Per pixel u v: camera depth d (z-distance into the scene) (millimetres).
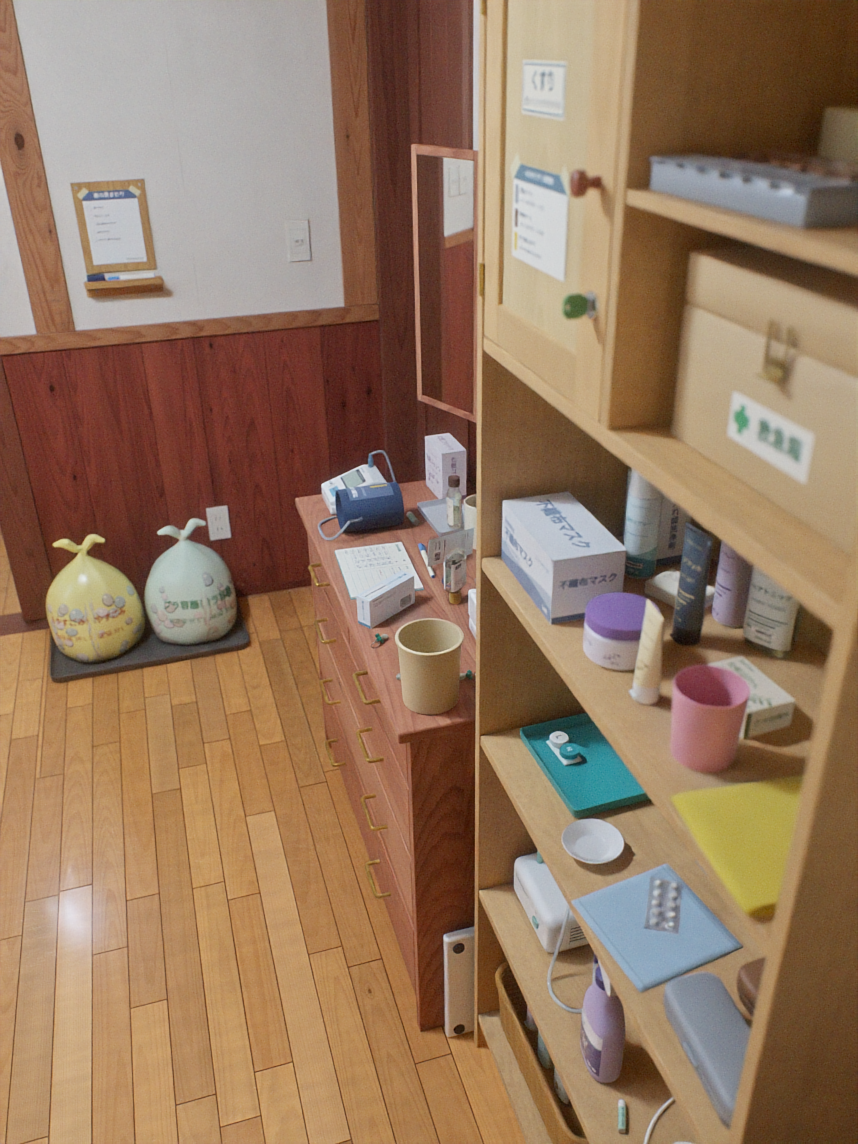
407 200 2991
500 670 1513
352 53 2806
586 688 1124
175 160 2810
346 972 2091
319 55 2795
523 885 1643
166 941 2171
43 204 2753
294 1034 1963
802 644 1197
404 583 1902
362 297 3135
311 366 3193
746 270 787
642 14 785
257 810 2533
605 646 1143
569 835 1348
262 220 2952
